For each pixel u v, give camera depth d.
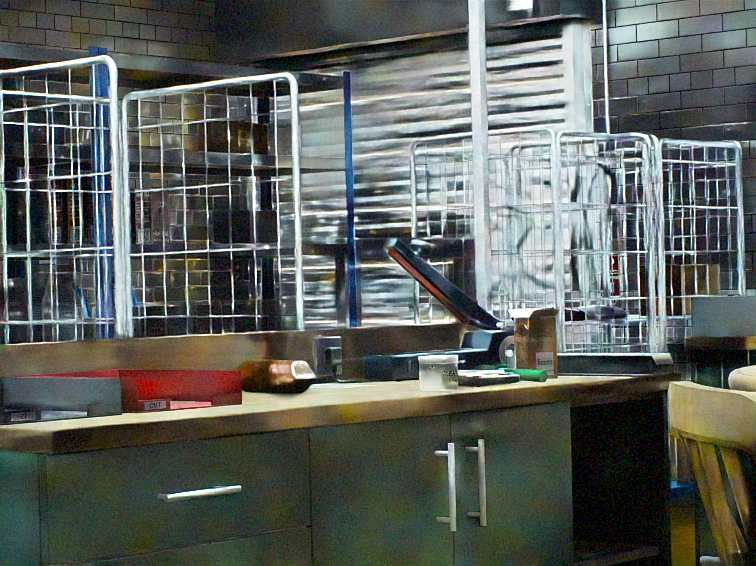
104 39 10.820
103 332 6.204
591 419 4.518
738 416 1.988
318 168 6.980
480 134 7.454
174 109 11.204
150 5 11.083
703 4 9.360
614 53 9.705
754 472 6.233
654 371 4.229
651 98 9.565
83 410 3.415
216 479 3.315
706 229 8.768
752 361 6.232
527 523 3.967
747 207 9.217
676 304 8.820
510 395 3.901
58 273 10.539
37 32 10.467
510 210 8.924
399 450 3.674
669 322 9.515
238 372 3.570
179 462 3.252
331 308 10.934
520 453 3.955
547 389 3.994
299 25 10.770
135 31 10.993
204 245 6.550
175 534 3.242
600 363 4.310
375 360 4.276
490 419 3.883
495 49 10.174
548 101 9.941
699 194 9.391
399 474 3.672
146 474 3.197
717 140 9.320
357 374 4.354
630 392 4.220
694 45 9.397
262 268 7.384
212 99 11.433
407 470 3.690
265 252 6.768
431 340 4.550
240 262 11.375
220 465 3.323
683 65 9.440
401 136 10.603
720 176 9.312
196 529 3.278
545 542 4.012
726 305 6.269
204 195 11.367
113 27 10.871
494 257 10.165
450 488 3.723
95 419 3.249
